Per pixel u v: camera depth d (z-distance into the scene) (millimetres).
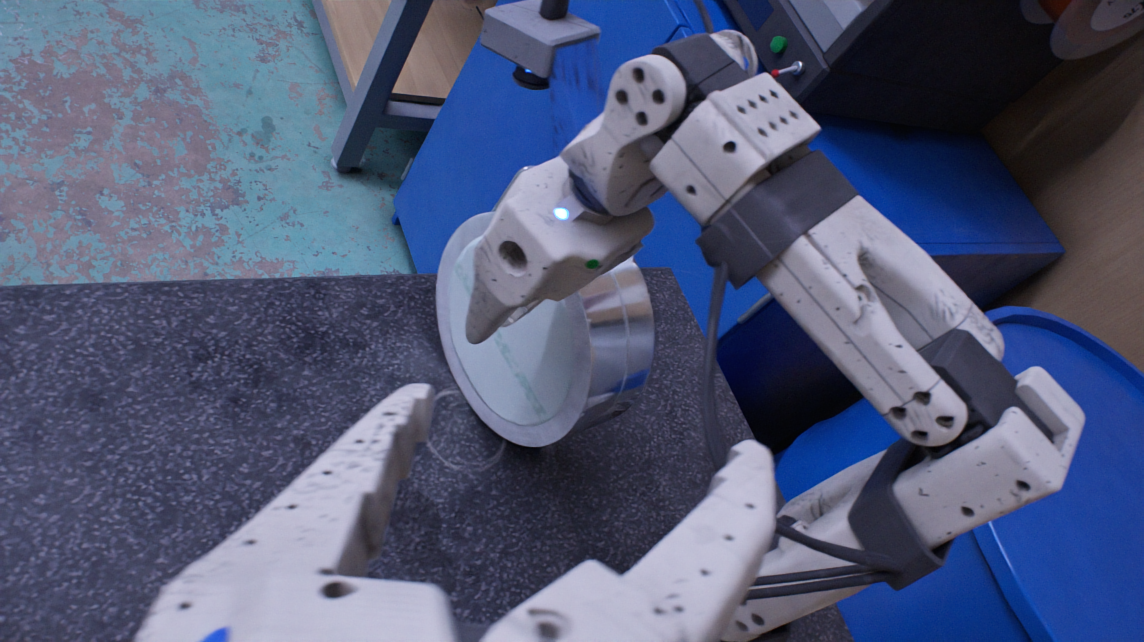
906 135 1209
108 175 1550
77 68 1644
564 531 503
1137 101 1199
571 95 343
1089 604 810
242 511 419
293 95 1883
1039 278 1324
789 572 308
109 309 442
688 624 125
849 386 1519
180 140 1670
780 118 283
